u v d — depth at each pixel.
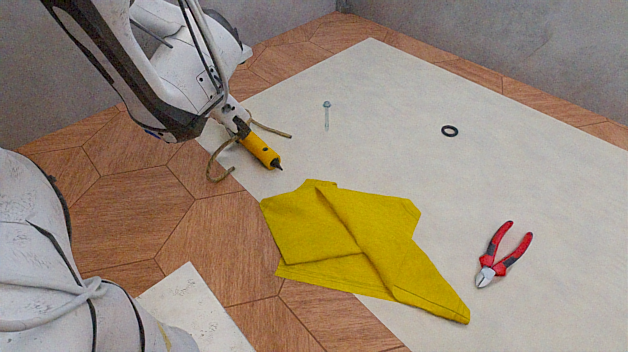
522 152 0.803
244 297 0.592
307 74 1.057
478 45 1.035
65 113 0.908
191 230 0.688
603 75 0.836
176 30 0.417
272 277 0.615
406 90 0.984
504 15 0.936
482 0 0.958
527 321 0.548
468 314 0.546
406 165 0.787
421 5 1.106
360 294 0.586
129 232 0.690
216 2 1.019
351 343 0.537
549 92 0.952
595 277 0.593
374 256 0.610
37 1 0.743
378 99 0.959
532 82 0.972
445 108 0.923
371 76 1.038
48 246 0.247
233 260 0.641
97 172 0.806
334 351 0.530
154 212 0.722
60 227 0.280
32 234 0.243
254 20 1.142
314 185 0.747
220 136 0.876
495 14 0.952
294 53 1.148
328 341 0.540
